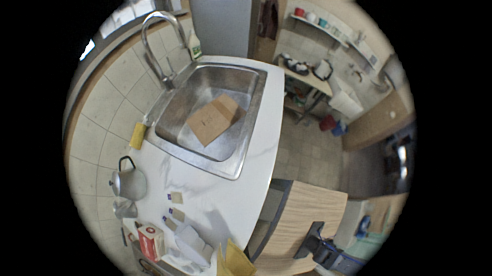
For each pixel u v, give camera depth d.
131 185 0.167
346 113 0.707
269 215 0.737
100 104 0.088
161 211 0.208
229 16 0.259
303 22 0.367
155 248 0.103
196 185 0.253
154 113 0.335
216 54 0.524
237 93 0.593
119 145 0.212
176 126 0.452
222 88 0.601
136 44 0.118
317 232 0.188
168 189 0.240
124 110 0.210
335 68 0.613
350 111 0.648
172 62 0.359
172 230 0.185
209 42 0.436
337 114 1.166
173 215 0.208
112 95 0.131
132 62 0.154
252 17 0.275
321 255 0.077
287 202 0.253
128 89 0.196
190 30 0.285
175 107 0.407
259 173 0.272
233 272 0.063
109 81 0.094
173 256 0.115
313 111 1.407
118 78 0.129
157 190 0.234
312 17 0.239
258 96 0.367
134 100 0.247
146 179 0.241
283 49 0.753
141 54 0.171
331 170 1.115
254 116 0.332
